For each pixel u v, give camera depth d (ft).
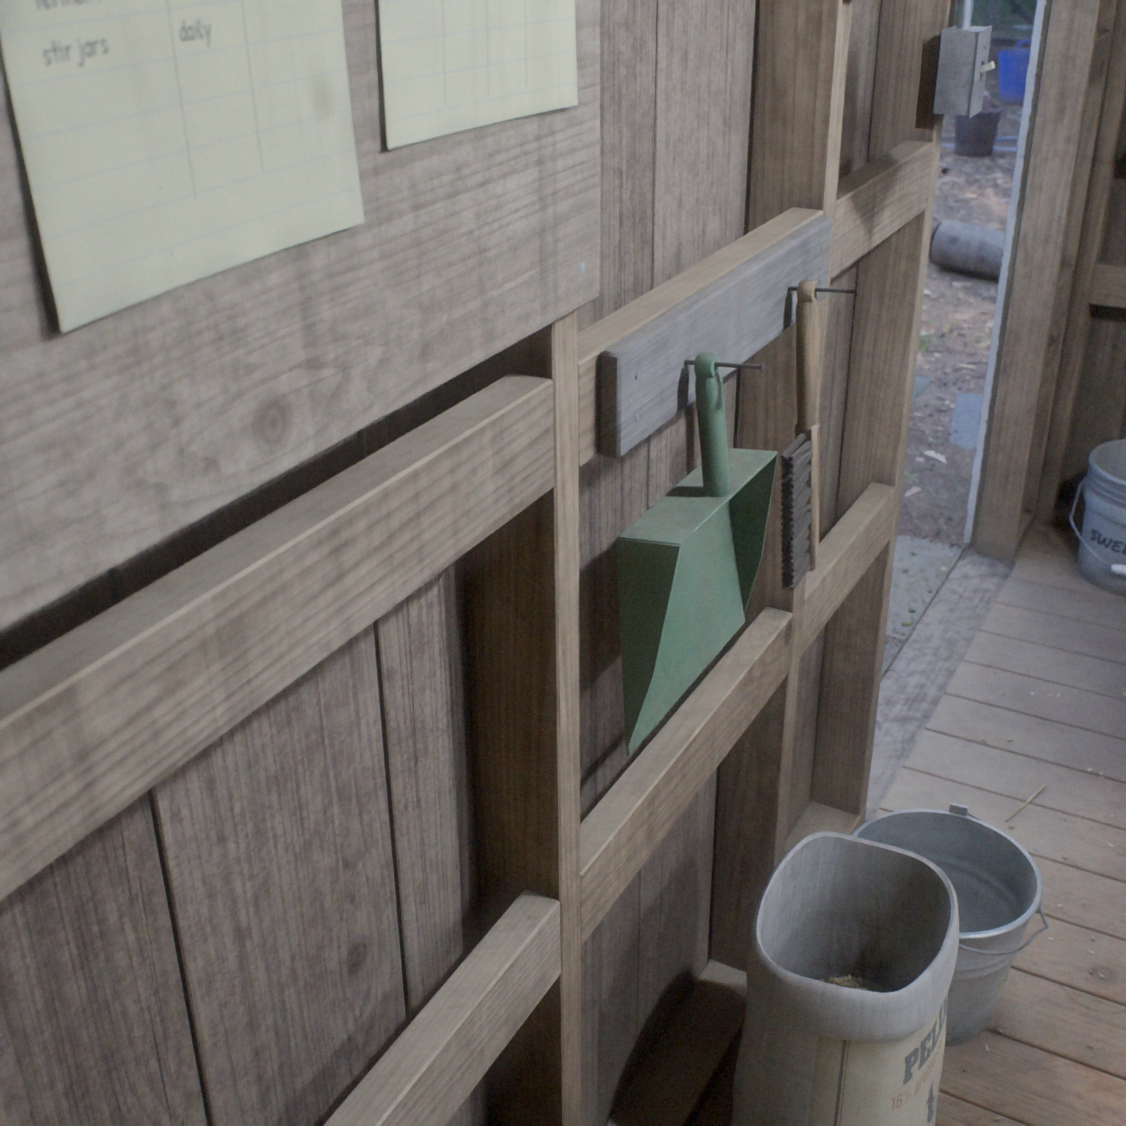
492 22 2.719
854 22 5.650
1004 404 10.149
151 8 1.961
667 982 6.195
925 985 4.929
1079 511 11.117
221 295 2.218
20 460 1.933
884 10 5.885
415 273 2.683
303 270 2.385
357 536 2.779
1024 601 10.069
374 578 2.866
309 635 2.706
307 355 2.444
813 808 7.726
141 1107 3.032
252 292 2.282
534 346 3.366
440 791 3.931
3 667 2.422
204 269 2.161
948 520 11.280
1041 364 9.899
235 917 3.194
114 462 2.091
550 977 4.180
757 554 4.525
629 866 4.581
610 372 3.558
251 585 2.514
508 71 2.807
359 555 2.799
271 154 2.242
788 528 4.822
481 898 4.296
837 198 5.066
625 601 3.863
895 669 9.241
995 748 8.461
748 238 4.564
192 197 2.107
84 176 1.912
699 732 4.921
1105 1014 6.512
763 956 5.062
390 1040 3.993
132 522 2.151
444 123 2.648
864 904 5.775
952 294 17.002
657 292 4.022
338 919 3.597
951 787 8.092
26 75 1.799
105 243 1.968
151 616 2.347
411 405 3.379
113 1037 2.898
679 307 3.877
